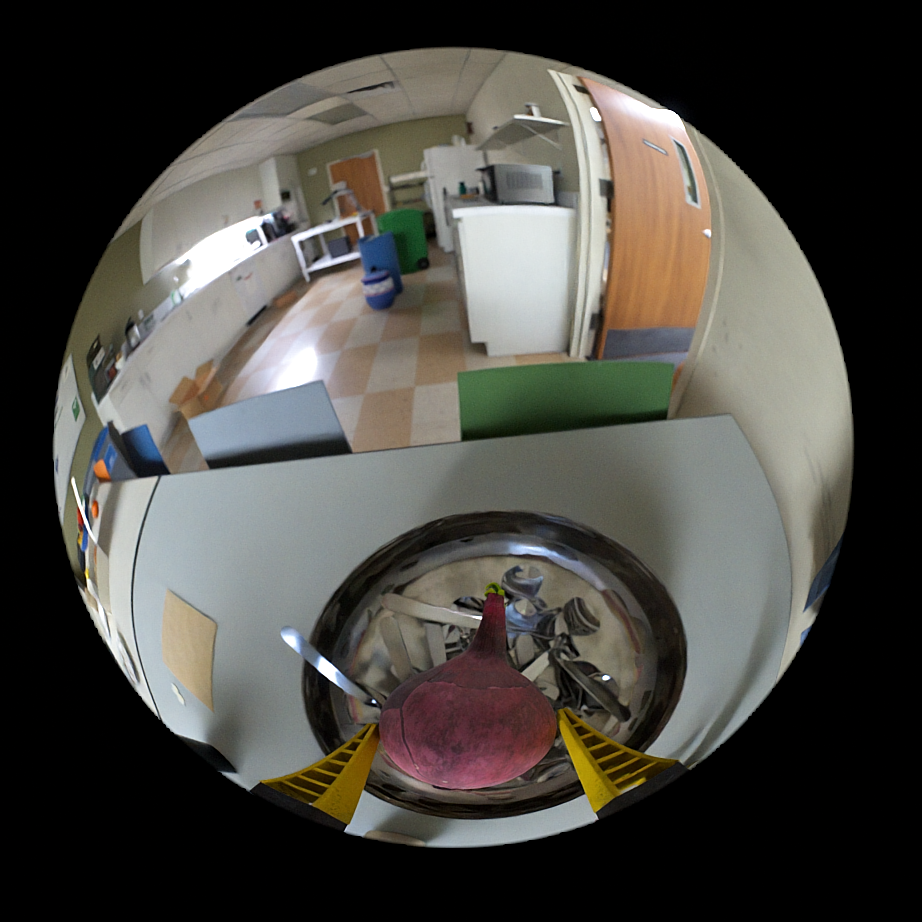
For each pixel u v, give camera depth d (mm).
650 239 1080
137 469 621
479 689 82
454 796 116
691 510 290
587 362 386
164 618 238
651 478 330
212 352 2390
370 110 1788
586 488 337
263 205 3039
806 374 205
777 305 247
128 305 1191
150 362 1493
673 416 816
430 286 2814
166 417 1767
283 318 2986
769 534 227
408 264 3167
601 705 165
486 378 401
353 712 195
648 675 176
